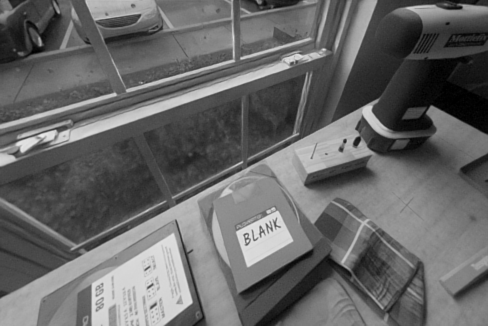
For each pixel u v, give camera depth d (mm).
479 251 259
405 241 268
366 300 223
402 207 301
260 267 227
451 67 279
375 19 522
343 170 337
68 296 212
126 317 200
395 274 237
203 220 289
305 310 216
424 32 233
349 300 221
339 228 274
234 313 218
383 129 351
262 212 272
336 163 319
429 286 234
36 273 480
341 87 652
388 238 267
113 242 269
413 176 338
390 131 346
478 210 297
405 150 378
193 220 289
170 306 205
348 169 341
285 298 227
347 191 320
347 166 331
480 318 214
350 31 567
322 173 320
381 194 316
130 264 232
